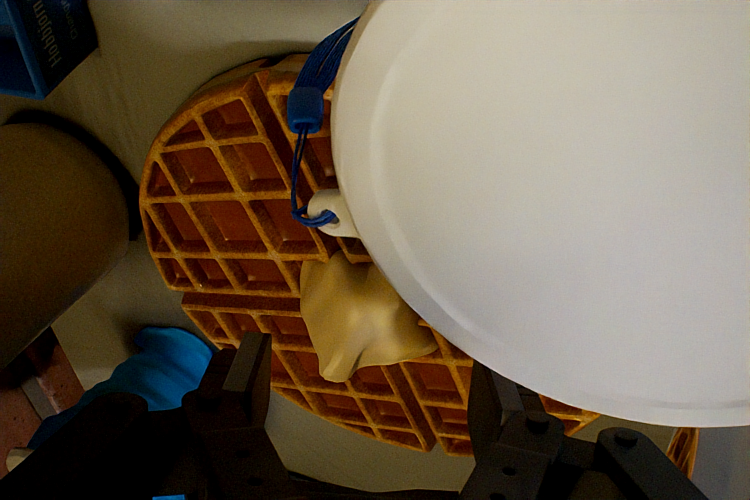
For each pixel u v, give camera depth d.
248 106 0.216
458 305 0.120
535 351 0.121
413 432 0.309
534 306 0.113
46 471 0.129
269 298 0.291
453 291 0.118
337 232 0.121
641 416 0.121
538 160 0.094
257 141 0.224
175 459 0.156
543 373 0.123
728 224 0.089
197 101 0.225
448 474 0.363
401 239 0.114
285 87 0.206
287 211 0.250
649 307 0.104
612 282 0.104
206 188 0.253
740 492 0.174
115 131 0.275
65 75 0.235
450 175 0.102
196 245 0.279
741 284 0.095
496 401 0.173
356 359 0.247
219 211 0.264
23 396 0.440
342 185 0.110
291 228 0.256
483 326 0.121
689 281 0.098
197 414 0.155
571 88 0.085
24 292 0.256
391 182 0.107
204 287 0.293
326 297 0.249
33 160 0.265
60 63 0.231
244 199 0.245
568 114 0.088
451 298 0.119
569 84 0.085
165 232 0.276
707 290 0.098
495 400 0.174
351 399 0.321
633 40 0.078
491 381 0.183
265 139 0.223
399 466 0.375
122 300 0.364
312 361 0.310
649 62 0.079
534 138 0.092
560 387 0.124
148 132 0.269
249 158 0.240
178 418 0.162
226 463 0.129
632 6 0.075
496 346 0.123
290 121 0.144
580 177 0.094
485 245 0.108
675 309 0.103
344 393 0.307
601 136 0.088
